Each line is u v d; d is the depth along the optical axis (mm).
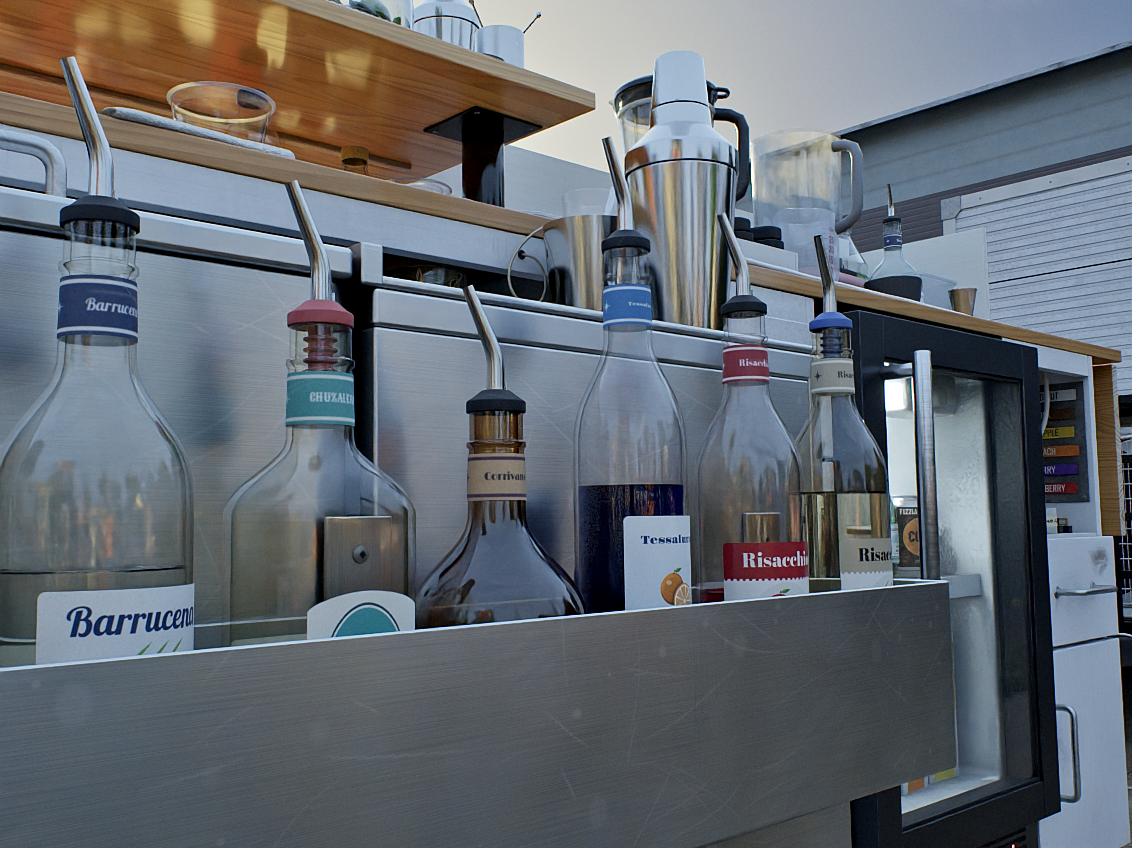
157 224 529
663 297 861
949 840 1336
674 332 774
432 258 956
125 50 1084
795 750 653
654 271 866
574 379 703
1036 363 1589
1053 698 1548
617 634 561
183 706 408
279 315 569
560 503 687
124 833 391
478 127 1285
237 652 424
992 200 3910
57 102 1214
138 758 396
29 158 730
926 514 1251
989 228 3918
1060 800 1540
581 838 535
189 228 539
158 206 789
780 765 642
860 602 710
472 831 492
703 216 857
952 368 1432
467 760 493
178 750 406
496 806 502
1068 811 1633
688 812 587
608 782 550
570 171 1813
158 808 399
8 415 478
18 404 481
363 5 1195
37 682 375
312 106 1236
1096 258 3640
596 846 541
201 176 810
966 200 3983
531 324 682
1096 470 1835
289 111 1250
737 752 617
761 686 636
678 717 587
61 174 538
